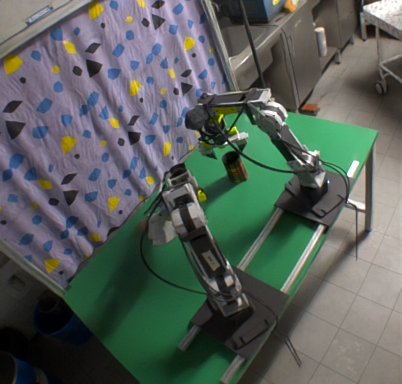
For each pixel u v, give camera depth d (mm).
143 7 1292
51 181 1122
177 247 1231
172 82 1482
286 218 1193
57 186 1142
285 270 1036
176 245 1240
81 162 1206
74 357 1675
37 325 1639
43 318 1732
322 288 1651
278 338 1511
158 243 1263
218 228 1248
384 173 2095
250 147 1548
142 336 980
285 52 2331
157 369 881
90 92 1182
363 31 3355
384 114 2512
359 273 1647
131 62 1304
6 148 993
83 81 1153
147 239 1300
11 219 1025
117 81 1275
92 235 1298
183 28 1474
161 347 936
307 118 1585
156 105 1447
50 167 1116
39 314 1720
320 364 1349
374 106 2617
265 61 2279
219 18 2609
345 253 1765
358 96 2773
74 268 1254
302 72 2577
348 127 1454
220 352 881
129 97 1331
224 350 883
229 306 887
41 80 1037
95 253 1425
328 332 1459
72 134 1160
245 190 1357
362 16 2320
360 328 1421
